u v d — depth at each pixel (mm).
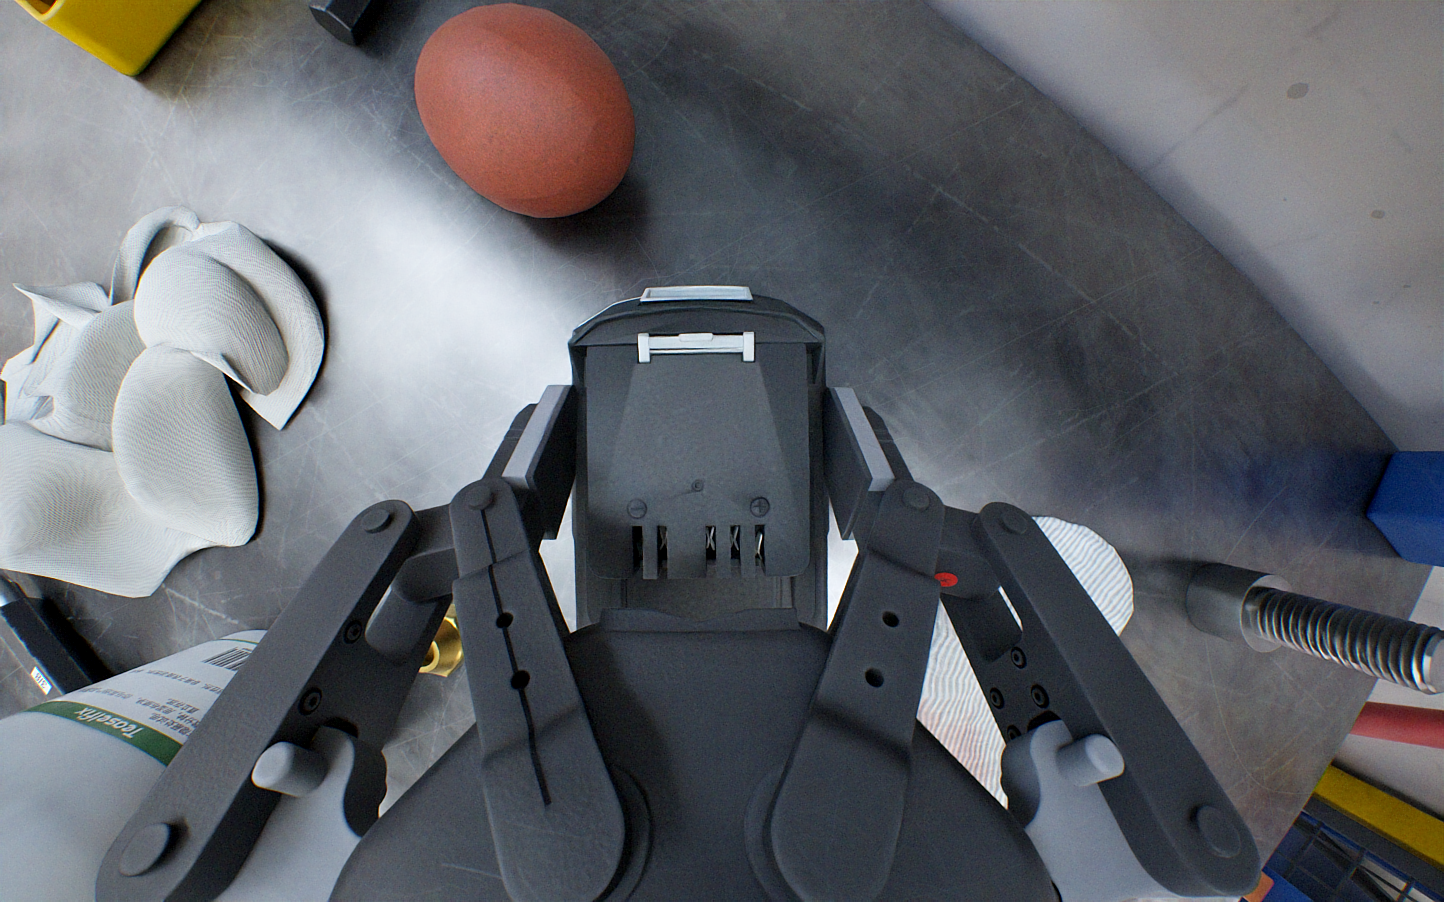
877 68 156
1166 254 153
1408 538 138
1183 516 148
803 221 153
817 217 153
